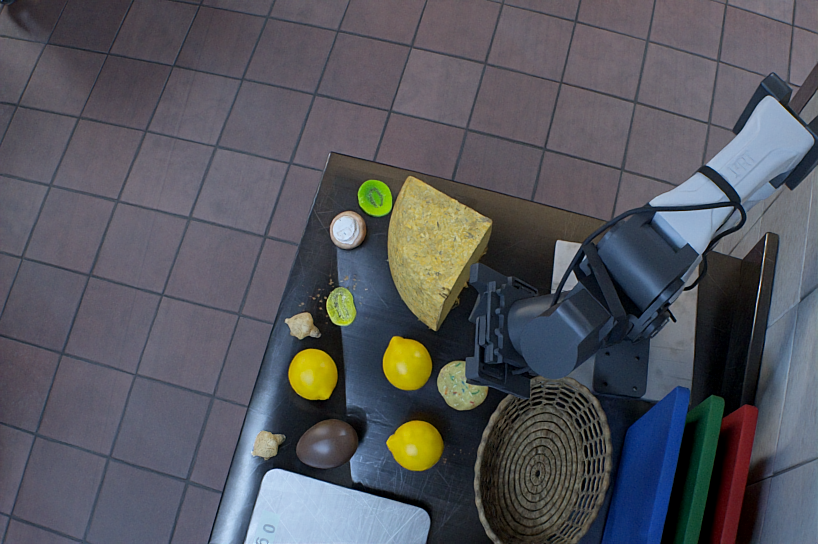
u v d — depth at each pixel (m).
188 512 2.034
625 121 2.280
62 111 2.275
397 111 2.278
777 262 1.104
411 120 2.271
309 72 2.304
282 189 2.225
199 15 2.347
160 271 2.170
